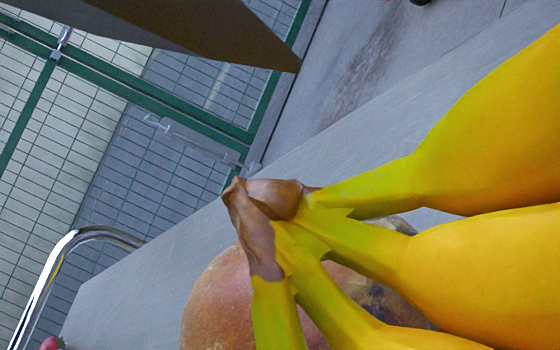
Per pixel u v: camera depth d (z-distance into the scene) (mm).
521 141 205
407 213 389
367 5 4480
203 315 321
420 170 223
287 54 104
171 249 803
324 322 217
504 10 2986
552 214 200
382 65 3867
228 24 94
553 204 203
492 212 212
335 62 4543
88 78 4804
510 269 201
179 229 811
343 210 226
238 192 222
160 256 834
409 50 3646
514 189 211
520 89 205
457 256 210
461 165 215
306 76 4937
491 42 389
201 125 4934
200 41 91
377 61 3949
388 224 316
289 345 211
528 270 198
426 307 217
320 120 4331
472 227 212
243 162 4966
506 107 207
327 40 4875
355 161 477
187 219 798
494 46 384
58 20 102
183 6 88
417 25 3692
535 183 208
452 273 210
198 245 716
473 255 208
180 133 4855
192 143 4899
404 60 3647
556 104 197
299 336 214
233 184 223
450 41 3295
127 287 918
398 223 317
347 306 215
